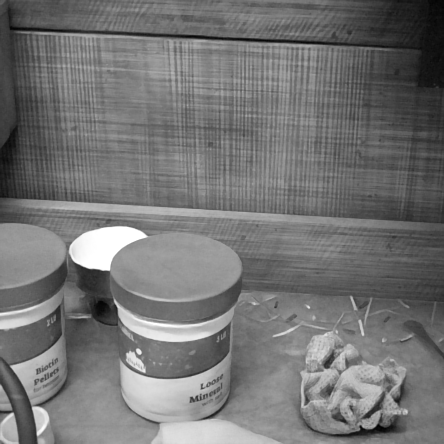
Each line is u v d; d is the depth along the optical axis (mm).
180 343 745
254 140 945
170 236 814
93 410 807
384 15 871
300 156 949
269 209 981
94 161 970
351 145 939
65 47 912
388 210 971
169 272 759
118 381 845
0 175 986
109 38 904
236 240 966
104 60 916
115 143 958
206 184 973
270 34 888
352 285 982
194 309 726
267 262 976
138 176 974
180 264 772
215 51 903
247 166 959
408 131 927
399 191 959
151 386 771
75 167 975
